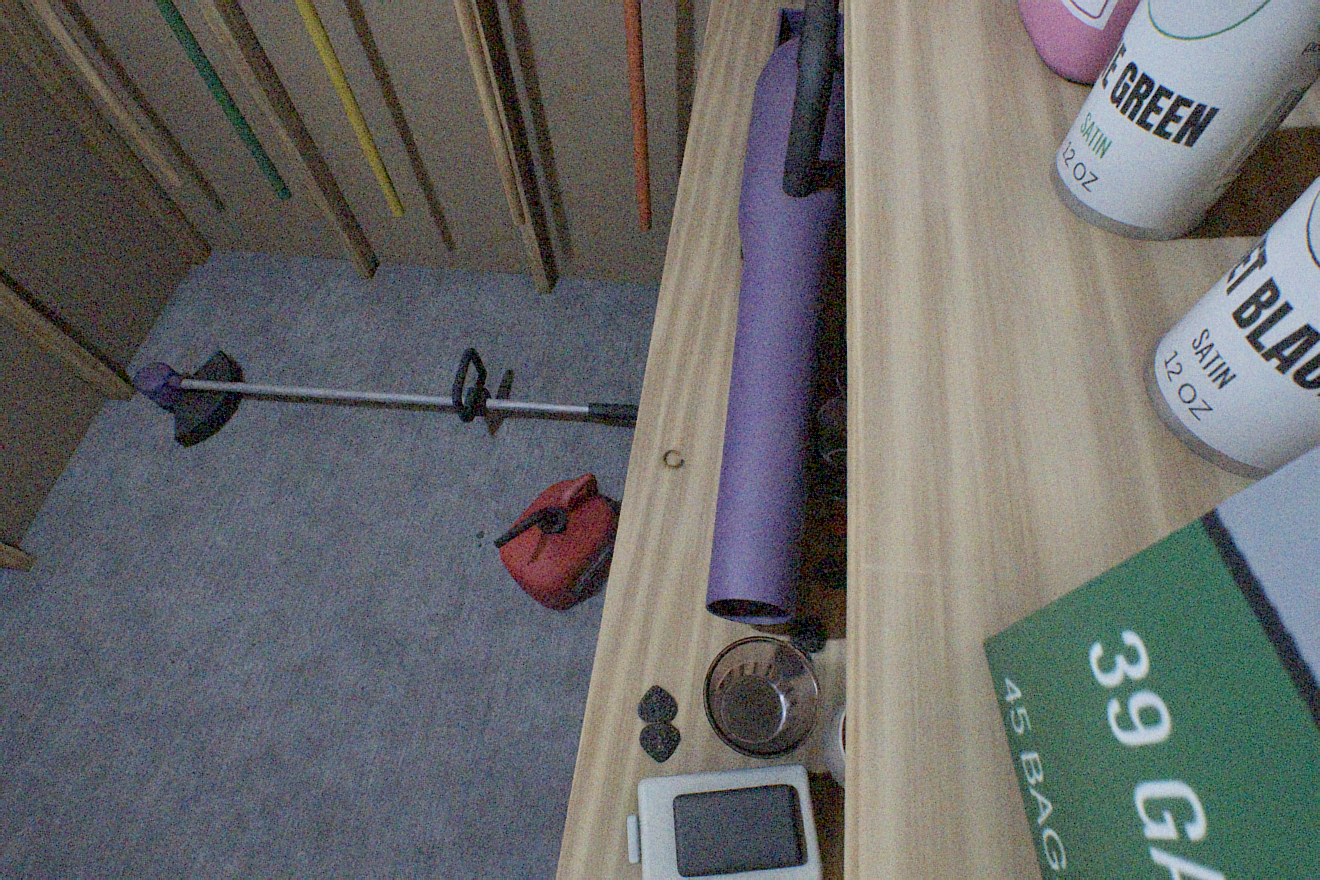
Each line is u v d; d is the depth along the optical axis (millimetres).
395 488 1633
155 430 1717
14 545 1553
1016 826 165
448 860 1251
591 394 1763
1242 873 99
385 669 1423
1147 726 120
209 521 1592
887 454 216
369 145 1400
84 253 1657
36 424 1581
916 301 248
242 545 1562
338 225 1782
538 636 1457
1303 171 284
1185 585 110
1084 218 268
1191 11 202
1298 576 89
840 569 628
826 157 725
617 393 1764
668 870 466
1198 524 107
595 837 527
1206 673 106
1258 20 190
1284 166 285
